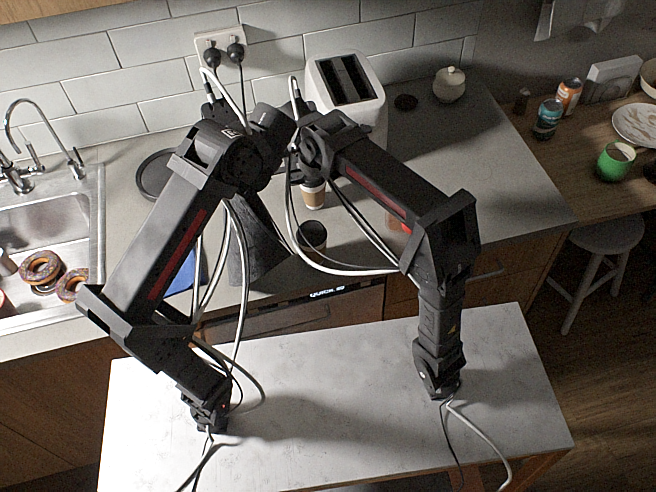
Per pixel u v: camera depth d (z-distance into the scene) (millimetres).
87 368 1238
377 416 968
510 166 1325
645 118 1622
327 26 1349
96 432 1531
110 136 1446
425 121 1437
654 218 2318
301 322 1317
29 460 1569
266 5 1266
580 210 1434
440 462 916
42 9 852
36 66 1243
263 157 656
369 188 736
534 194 1268
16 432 1408
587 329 2028
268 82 1436
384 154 735
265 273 1060
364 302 1317
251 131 662
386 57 1468
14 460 1542
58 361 1183
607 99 1682
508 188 1283
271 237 1004
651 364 1935
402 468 914
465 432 943
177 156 622
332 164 764
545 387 983
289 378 1019
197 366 789
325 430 958
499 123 1418
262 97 1469
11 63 1223
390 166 720
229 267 1072
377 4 1336
